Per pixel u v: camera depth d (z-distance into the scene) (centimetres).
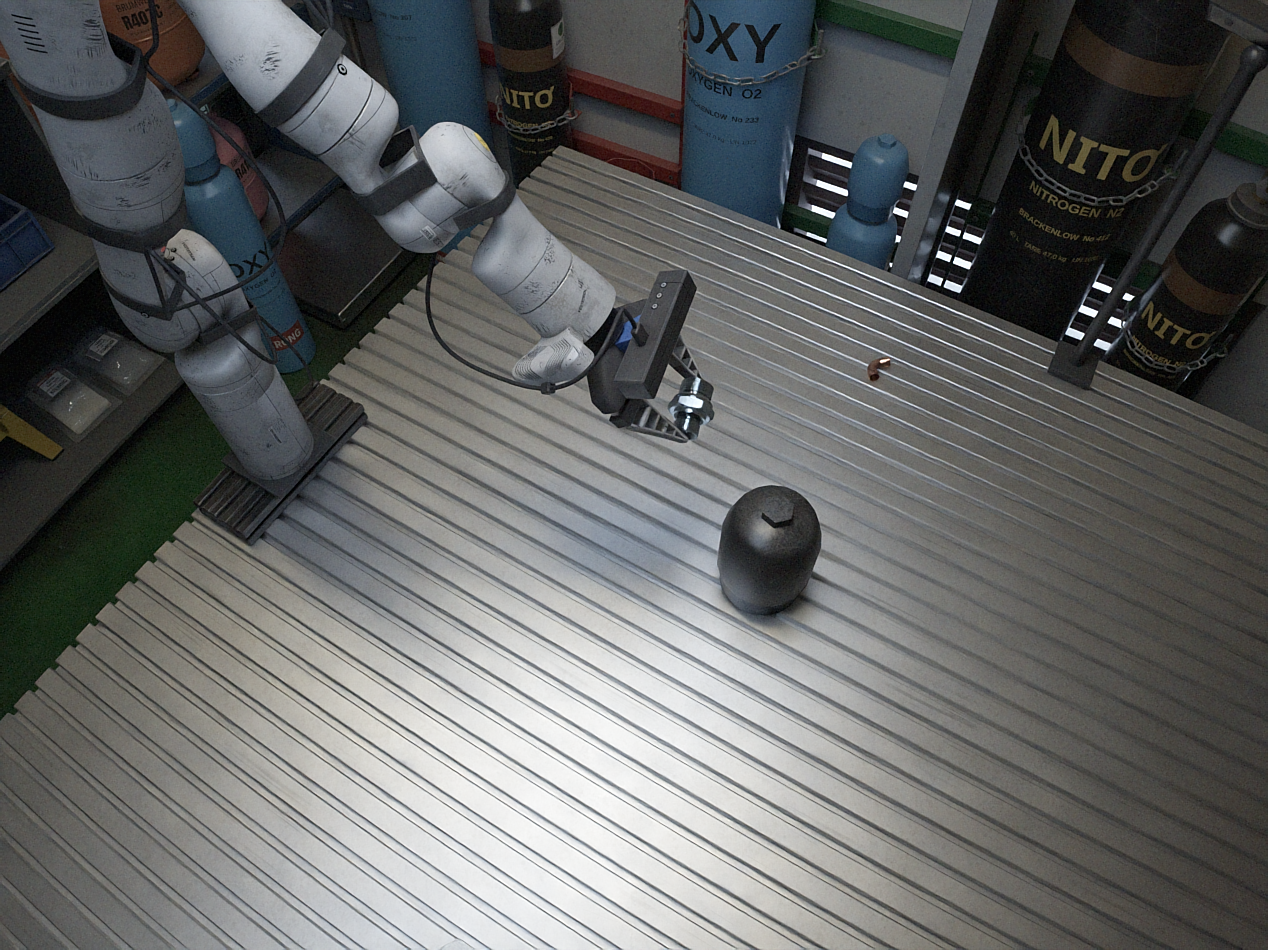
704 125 156.9
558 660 95.6
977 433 112.2
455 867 83.8
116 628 97.4
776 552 87.1
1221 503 106.2
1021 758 89.2
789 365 118.3
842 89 165.5
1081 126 122.1
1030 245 141.7
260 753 90.3
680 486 109.2
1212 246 132.6
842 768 89.0
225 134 61.3
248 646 96.3
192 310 79.9
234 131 226.3
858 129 170.6
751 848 84.8
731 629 97.5
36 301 172.9
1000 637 96.7
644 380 71.4
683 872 84.7
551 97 184.0
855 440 111.6
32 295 173.9
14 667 182.3
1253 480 108.4
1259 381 165.8
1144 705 92.1
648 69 184.6
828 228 190.1
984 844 84.6
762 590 91.5
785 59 143.7
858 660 96.7
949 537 104.3
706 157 162.2
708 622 98.0
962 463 109.6
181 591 100.0
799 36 141.8
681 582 100.7
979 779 88.3
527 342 120.7
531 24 168.7
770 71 144.6
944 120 111.3
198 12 53.2
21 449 205.5
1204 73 111.8
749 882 83.0
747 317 124.1
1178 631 96.8
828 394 115.7
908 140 166.9
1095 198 129.1
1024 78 142.8
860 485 107.9
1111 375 117.6
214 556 102.5
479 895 82.4
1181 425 112.9
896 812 86.5
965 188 168.6
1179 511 107.0
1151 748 90.6
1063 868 83.1
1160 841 84.4
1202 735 90.1
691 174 169.0
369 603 100.6
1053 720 91.4
